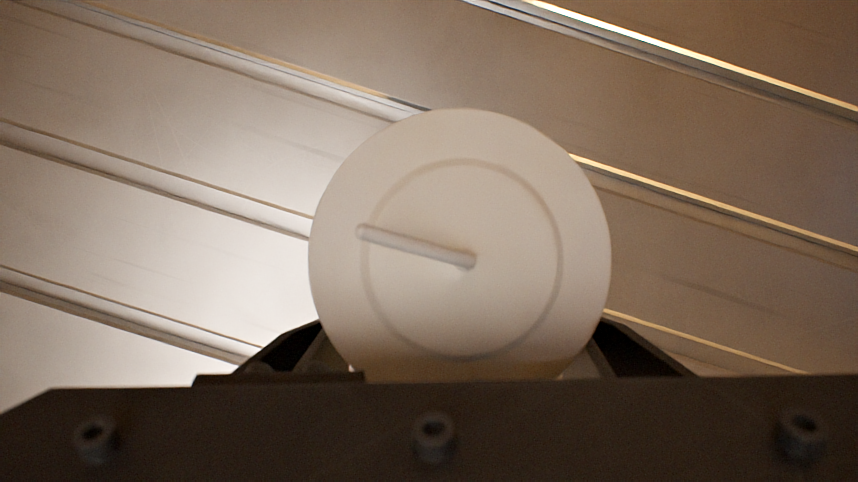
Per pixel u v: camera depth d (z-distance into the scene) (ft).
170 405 0.230
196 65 0.820
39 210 0.812
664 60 0.877
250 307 0.818
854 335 0.839
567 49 0.833
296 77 0.862
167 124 0.818
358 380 0.250
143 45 0.818
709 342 0.835
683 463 0.193
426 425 0.205
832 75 0.843
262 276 0.819
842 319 0.839
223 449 0.210
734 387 0.218
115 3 0.818
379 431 0.212
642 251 0.833
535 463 0.197
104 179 0.815
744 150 0.838
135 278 0.814
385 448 0.206
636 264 0.832
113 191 0.815
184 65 0.819
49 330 0.810
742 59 0.840
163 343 0.814
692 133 0.837
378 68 0.826
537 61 0.832
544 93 0.832
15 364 0.809
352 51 0.826
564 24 0.868
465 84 0.829
